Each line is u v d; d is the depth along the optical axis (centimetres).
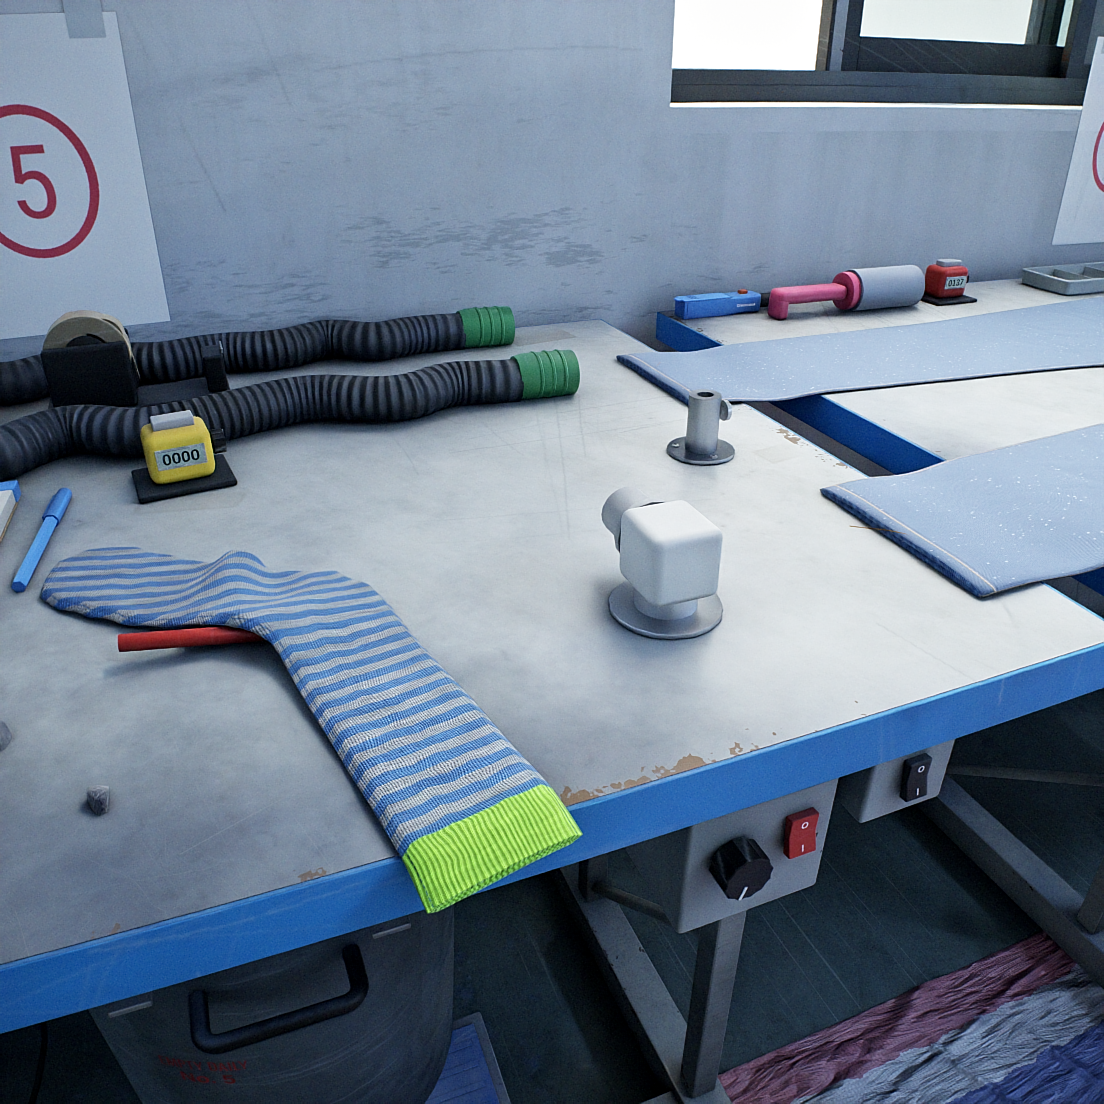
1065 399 87.2
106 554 57.9
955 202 128.3
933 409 84.3
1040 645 50.7
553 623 52.6
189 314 97.0
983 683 47.6
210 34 85.9
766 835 48.3
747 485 69.2
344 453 74.5
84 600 53.0
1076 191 135.8
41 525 63.2
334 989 61.5
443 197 101.5
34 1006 33.5
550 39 98.0
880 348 99.7
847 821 140.7
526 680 47.9
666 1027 103.6
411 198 100.3
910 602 54.7
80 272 91.0
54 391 76.1
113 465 72.4
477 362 83.2
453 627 52.2
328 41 90.1
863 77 125.1
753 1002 113.4
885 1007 112.4
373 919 38.2
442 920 71.6
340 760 42.4
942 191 126.6
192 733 44.0
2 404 84.3
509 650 50.3
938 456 74.4
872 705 46.0
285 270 98.7
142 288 93.9
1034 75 140.8
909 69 132.1
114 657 49.4
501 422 80.6
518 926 123.7
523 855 37.2
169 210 91.7
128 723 44.6
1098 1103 100.7
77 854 37.1
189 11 84.4
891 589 56.0
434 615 53.3
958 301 120.0
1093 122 131.1
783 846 49.4
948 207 128.3
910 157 122.1
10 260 88.0
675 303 112.6
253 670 48.5
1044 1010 111.5
